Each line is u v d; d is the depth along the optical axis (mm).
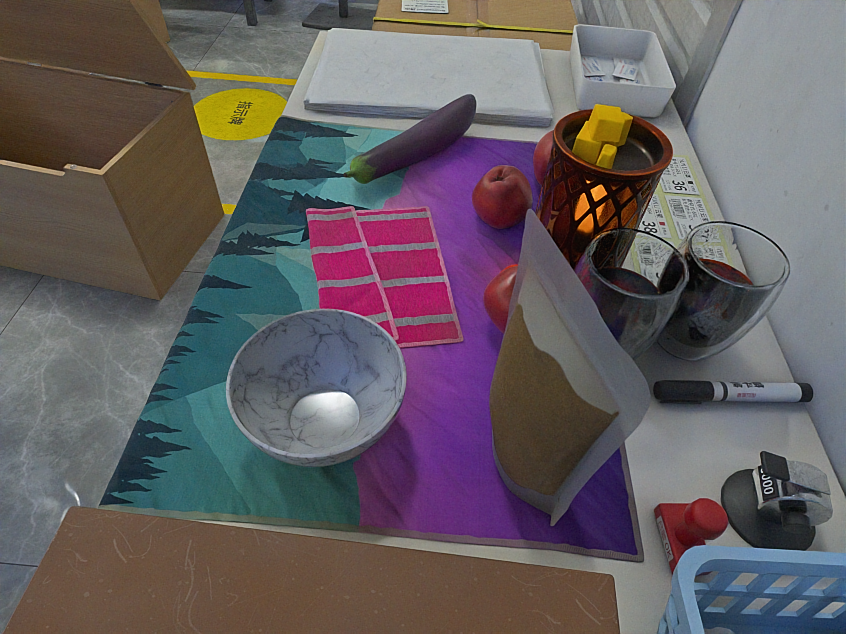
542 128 773
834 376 483
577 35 897
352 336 464
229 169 1900
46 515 1121
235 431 449
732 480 437
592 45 906
